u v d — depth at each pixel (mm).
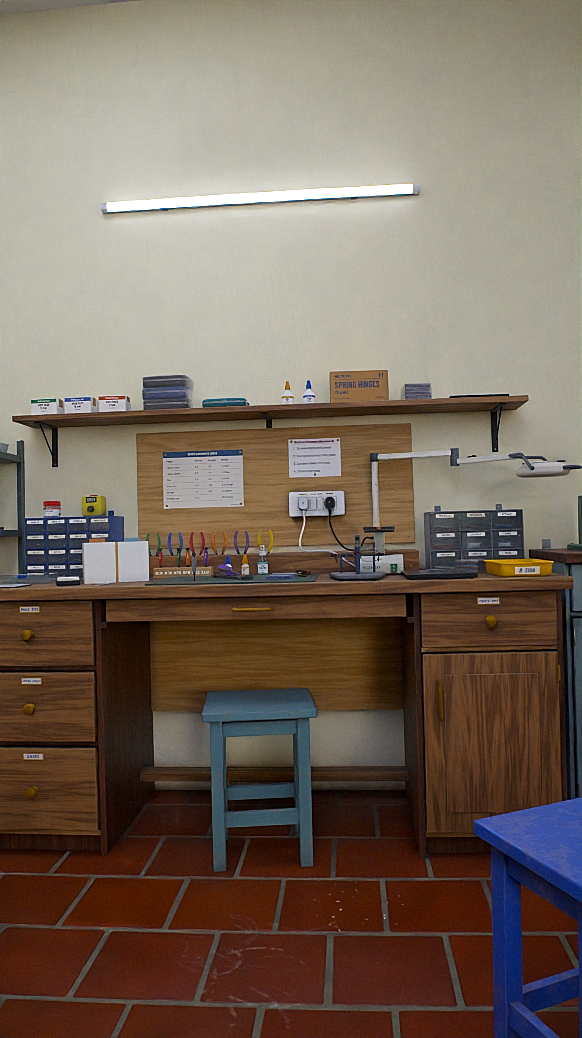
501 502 2575
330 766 2445
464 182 2620
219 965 1532
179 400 2502
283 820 1997
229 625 2601
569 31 2609
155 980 1482
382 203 2639
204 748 2624
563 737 2006
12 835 2142
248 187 2677
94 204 2719
